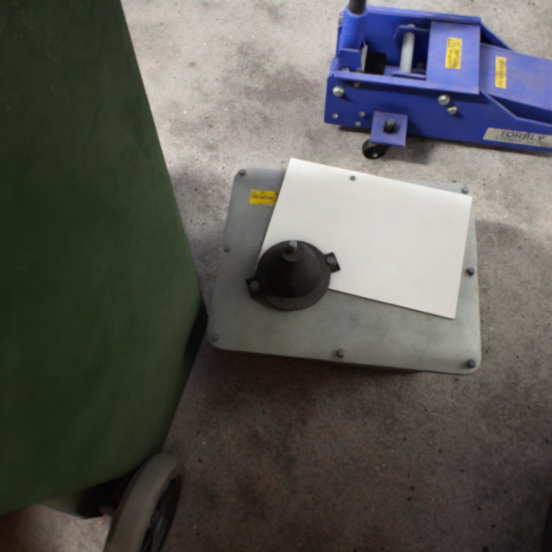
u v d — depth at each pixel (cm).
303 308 81.3
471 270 83.5
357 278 83.7
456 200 89.2
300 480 88.6
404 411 92.8
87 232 39.6
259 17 134.5
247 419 93.0
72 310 40.7
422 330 80.3
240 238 87.7
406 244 86.0
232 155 116.8
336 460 89.7
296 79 125.5
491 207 109.5
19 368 35.4
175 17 135.3
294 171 92.5
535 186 111.4
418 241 86.2
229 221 89.4
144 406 68.9
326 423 92.3
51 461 44.7
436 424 91.8
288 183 91.5
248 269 85.3
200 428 92.5
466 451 89.8
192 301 79.1
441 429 91.4
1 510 40.0
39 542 85.7
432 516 85.8
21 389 36.4
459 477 88.1
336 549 84.2
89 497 75.5
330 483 88.3
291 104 122.3
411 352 78.9
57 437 44.5
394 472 88.7
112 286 47.2
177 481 82.5
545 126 104.3
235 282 84.4
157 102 123.7
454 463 89.1
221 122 120.7
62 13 29.4
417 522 85.5
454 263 84.4
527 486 87.3
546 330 98.3
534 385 94.1
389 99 105.4
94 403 50.8
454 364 78.1
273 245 85.7
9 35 25.8
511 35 129.6
